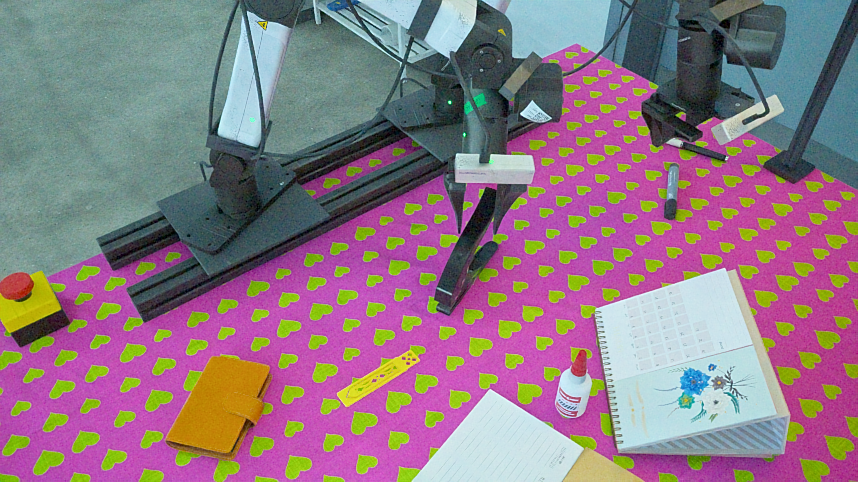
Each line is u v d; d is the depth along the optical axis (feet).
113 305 3.174
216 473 2.572
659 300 2.921
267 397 2.807
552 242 3.430
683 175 3.792
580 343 2.980
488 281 3.248
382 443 2.652
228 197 3.233
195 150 8.342
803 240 3.414
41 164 8.190
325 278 3.277
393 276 3.280
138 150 8.360
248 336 3.034
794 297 3.149
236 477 2.560
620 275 3.263
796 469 2.549
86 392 2.836
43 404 2.798
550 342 2.986
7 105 9.127
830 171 6.778
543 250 3.390
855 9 3.150
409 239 3.460
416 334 3.029
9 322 2.897
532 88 2.733
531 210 3.603
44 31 10.614
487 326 3.055
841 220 3.514
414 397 2.798
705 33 2.753
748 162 3.867
